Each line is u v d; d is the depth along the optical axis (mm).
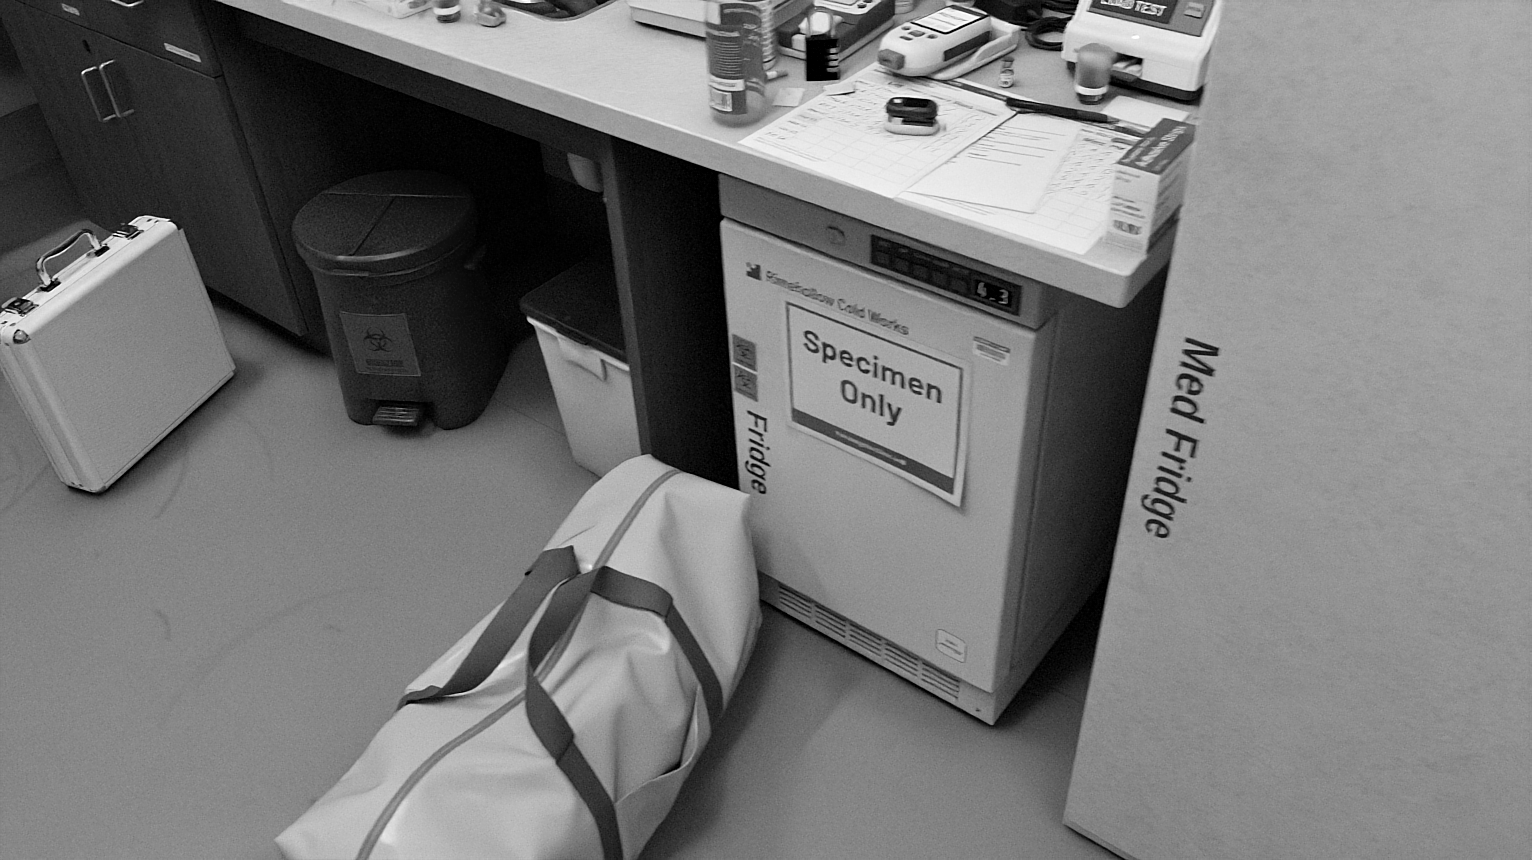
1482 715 1164
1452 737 1199
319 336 2649
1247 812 1437
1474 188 921
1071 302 1409
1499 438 1011
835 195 1352
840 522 1751
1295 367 1093
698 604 1726
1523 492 1023
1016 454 1466
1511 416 995
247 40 2178
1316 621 1227
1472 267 952
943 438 1528
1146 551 1319
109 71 2405
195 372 2457
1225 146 1025
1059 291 1365
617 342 1992
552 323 2055
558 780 1454
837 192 1348
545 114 1758
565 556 1605
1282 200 1019
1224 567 1264
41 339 2105
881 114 1450
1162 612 1352
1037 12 1643
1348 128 955
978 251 1270
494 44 1667
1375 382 1053
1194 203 1070
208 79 2170
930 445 1549
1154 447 1238
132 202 2683
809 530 1808
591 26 1700
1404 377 1035
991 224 1255
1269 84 975
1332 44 930
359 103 2410
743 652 1813
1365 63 922
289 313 2479
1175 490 1250
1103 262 1193
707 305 1890
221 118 2217
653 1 1646
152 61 2268
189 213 2525
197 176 2408
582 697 1526
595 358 2035
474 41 1678
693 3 1608
